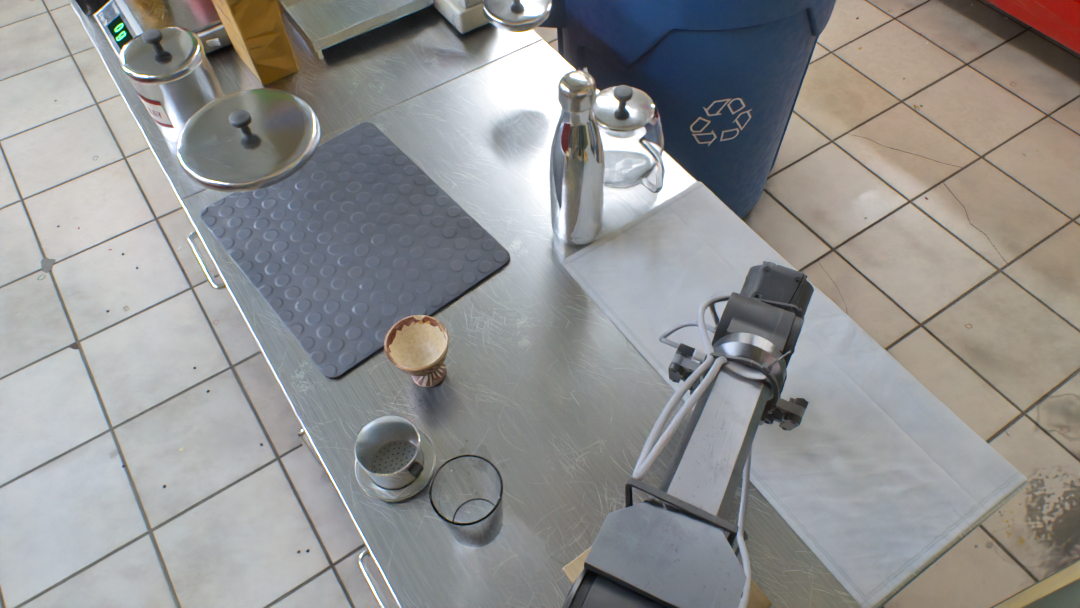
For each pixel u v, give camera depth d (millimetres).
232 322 2032
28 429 1872
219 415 1878
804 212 2191
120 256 2168
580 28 1689
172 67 1081
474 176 1125
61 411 1897
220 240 1064
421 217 1078
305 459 1807
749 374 540
